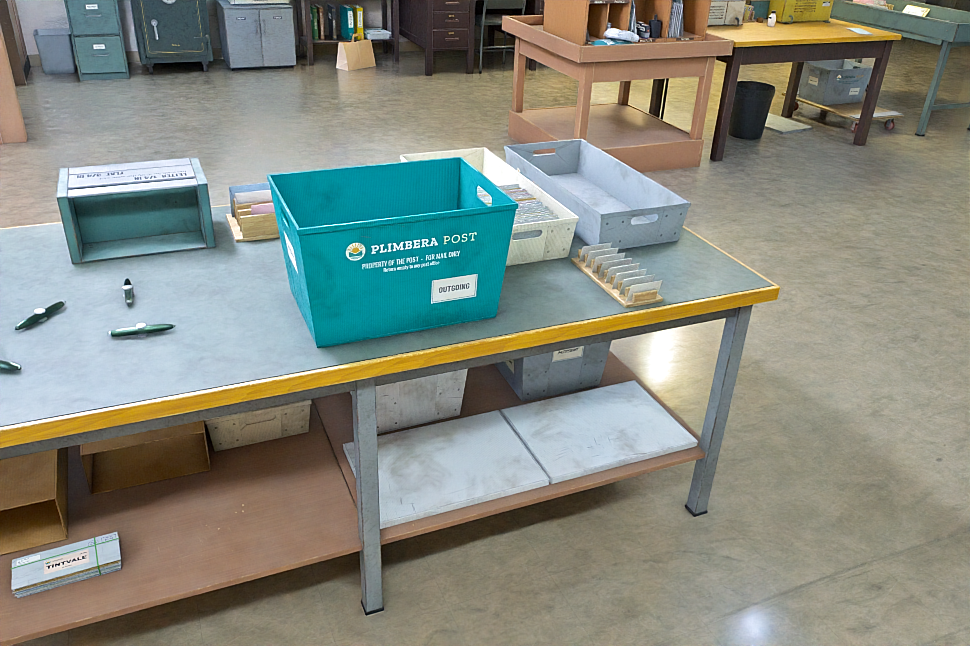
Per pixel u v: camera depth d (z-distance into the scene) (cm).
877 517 252.3
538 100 692.2
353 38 758.0
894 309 377.2
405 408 238.4
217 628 205.6
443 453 229.7
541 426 242.8
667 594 221.6
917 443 286.8
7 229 220.8
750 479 265.7
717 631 211.4
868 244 444.4
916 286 400.1
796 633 211.9
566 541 237.5
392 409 236.4
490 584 222.1
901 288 397.3
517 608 215.2
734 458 275.0
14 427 146.0
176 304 188.1
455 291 180.1
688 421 292.6
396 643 204.0
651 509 251.1
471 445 233.4
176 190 216.2
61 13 713.4
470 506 214.0
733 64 531.2
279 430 234.1
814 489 262.7
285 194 185.9
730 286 208.8
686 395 307.2
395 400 235.0
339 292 168.3
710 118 664.2
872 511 254.6
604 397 257.7
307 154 539.2
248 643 202.1
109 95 647.8
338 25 811.5
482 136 592.4
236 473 221.6
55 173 487.7
